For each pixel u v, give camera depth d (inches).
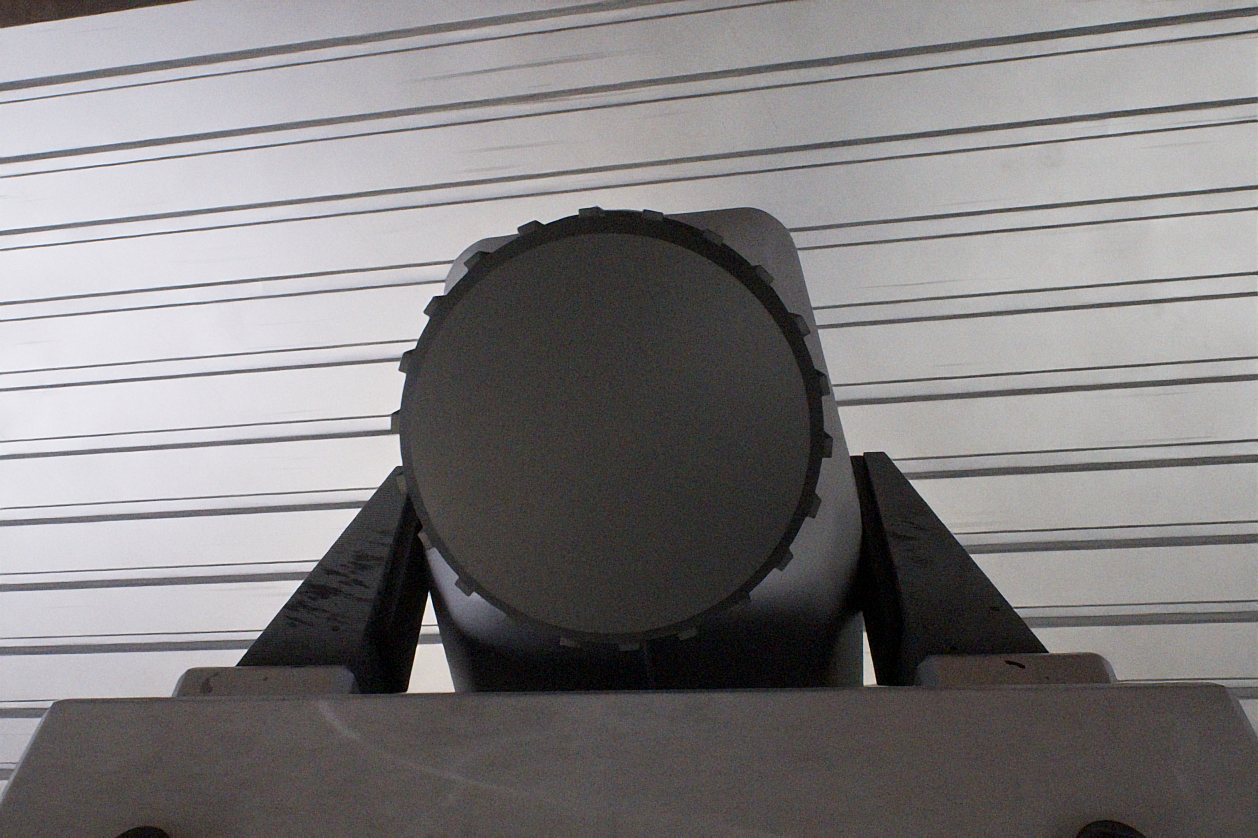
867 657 20.55
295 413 21.74
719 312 3.52
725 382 3.56
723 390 3.56
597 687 5.01
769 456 3.59
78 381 22.96
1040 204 18.83
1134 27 18.42
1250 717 19.55
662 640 4.86
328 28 20.44
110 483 22.67
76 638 23.92
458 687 5.69
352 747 3.46
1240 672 19.46
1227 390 18.78
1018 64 18.55
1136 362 18.96
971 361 19.42
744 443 3.58
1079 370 19.19
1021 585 19.87
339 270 21.13
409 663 5.41
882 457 5.76
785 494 3.60
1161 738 3.29
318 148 20.83
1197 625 19.46
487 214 20.47
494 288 3.54
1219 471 19.01
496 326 3.56
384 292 21.05
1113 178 18.57
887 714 3.42
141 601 22.97
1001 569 19.89
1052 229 18.86
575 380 3.57
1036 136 19.11
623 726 3.45
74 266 22.06
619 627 3.69
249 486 22.15
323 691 4.49
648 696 3.54
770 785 3.25
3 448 23.51
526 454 3.62
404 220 20.76
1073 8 18.28
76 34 21.29
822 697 3.49
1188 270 18.60
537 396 3.59
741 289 3.51
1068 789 3.18
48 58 21.47
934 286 19.33
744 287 3.51
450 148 20.40
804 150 19.80
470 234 20.59
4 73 21.67
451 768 3.37
